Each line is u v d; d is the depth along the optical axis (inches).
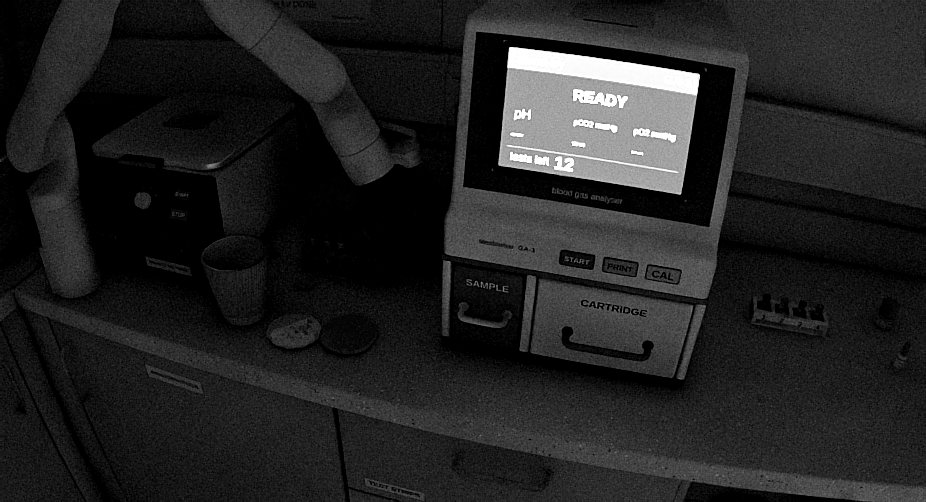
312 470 41.73
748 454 31.69
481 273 35.48
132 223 41.67
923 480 28.80
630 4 36.93
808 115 42.21
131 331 38.92
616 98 31.28
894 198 42.83
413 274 45.20
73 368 45.27
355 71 50.34
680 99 30.45
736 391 35.79
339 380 36.30
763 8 40.87
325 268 45.22
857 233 46.04
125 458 49.74
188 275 42.11
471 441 36.01
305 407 38.53
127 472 51.01
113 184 42.20
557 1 36.16
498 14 32.48
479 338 37.70
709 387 36.14
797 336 39.93
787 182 46.42
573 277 34.13
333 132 35.35
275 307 41.63
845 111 42.39
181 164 41.27
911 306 42.58
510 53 31.92
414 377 36.74
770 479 30.75
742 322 41.25
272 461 42.60
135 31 55.49
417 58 48.55
